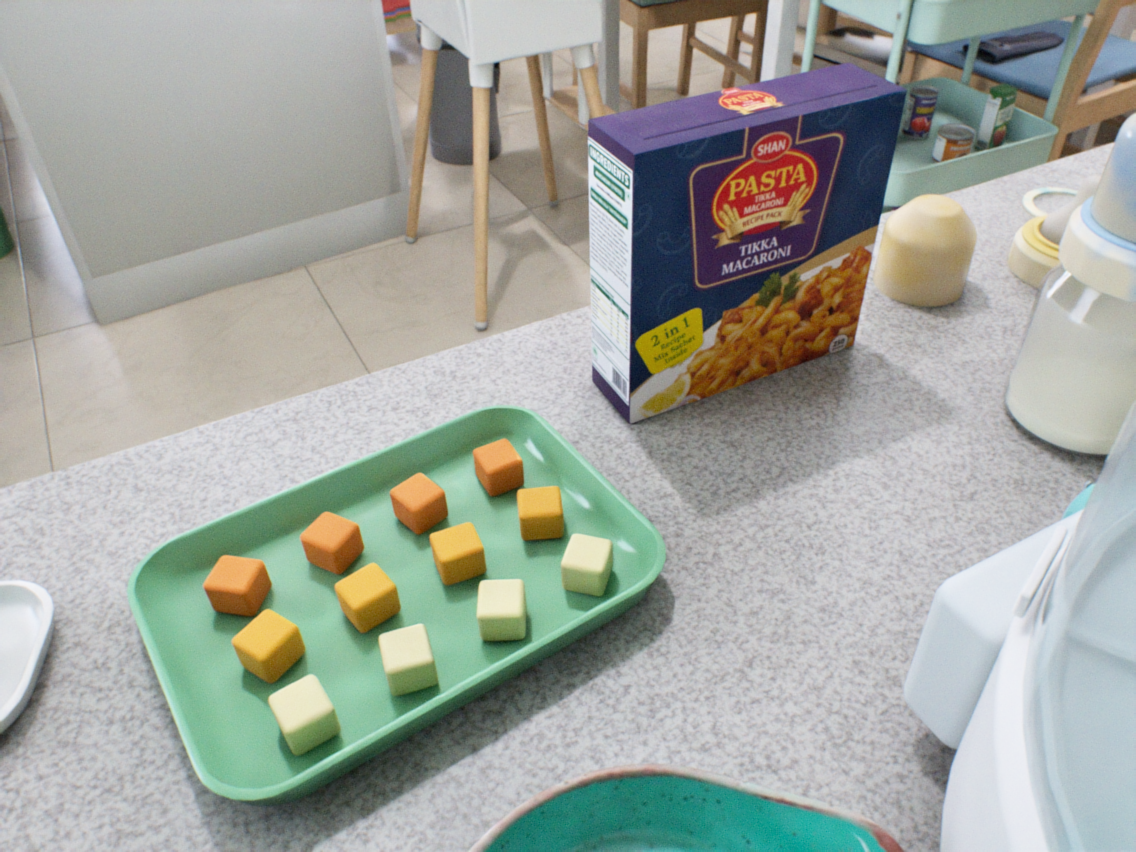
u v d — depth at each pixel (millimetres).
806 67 1711
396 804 282
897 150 1839
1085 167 615
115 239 1961
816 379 442
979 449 403
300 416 424
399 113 2951
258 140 2014
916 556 357
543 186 2548
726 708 307
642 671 318
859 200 403
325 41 1979
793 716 304
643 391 408
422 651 302
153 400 1842
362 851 271
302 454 405
